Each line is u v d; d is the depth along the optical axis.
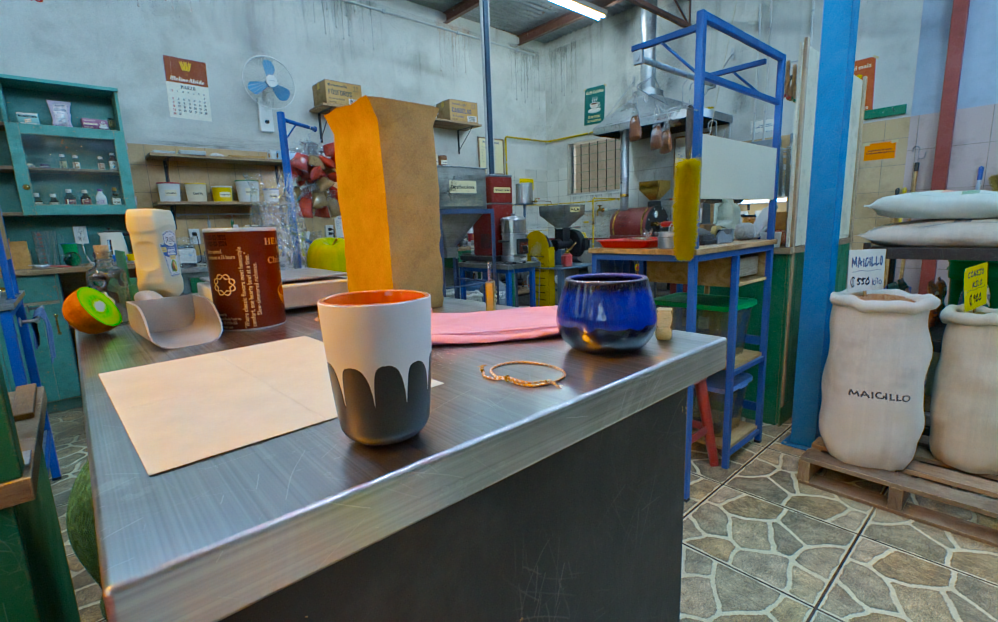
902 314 1.664
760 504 1.792
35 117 3.079
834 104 1.938
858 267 1.800
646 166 5.354
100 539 0.176
